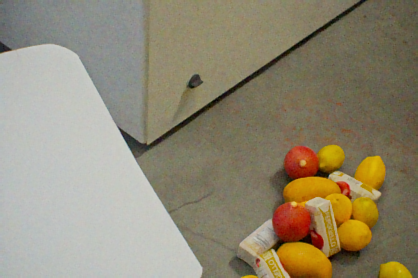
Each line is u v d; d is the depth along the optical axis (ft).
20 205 3.995
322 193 5.940
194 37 6.039
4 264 3.761
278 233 5.626
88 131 4.322
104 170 4.158
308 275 5.565
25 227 3.906
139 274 3.678
